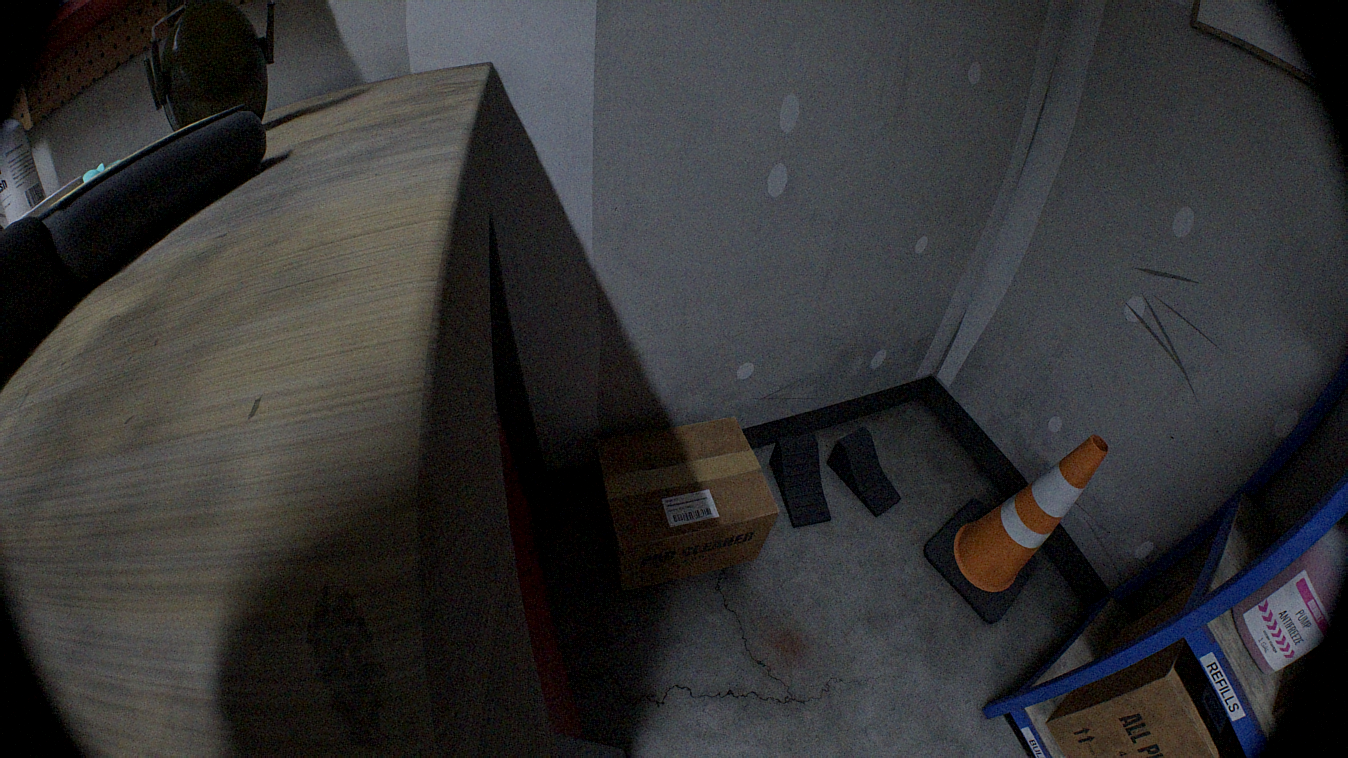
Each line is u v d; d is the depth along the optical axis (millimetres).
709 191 650
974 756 556
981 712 626
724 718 671
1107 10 460
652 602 848
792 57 539
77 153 215
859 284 893
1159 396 595
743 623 819
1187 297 507
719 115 573
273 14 160
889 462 1142
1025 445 967
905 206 791
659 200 635
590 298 707
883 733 627
